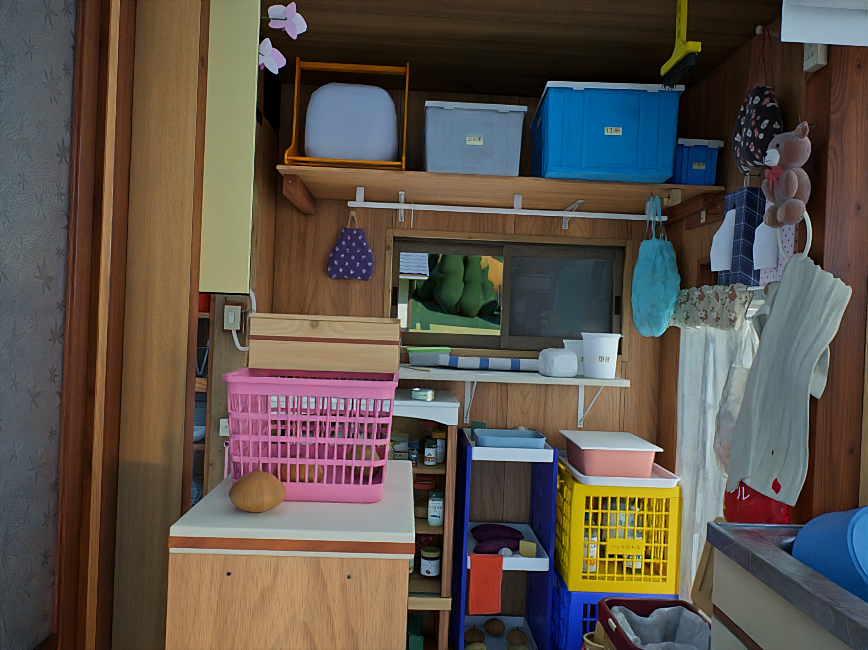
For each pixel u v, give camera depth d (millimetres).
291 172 2132
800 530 1385
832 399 1466
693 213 2262
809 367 1420
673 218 2443
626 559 2181
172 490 1237
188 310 1238
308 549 883
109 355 1179
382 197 2513
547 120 2042
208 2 1279
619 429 2643
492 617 2615
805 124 1450
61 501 1073
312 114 2101
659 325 2054
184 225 1235
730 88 2144
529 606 2568
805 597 1089
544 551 2311
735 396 1716
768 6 1816
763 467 1497
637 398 2645
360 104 2088
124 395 1233
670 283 2069
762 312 1529
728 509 1586
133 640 1236
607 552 2176
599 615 1783
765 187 1548
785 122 1819
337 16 1983
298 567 888
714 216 2186
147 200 1232
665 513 2182
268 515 943
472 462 2623
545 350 2278
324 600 889
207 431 2230
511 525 2615
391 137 2124
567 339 2659
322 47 2218
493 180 2129
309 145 2106
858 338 1468
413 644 2404
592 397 2639
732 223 1934
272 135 2469
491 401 2624
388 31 2073
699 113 2369
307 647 889
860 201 1466
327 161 2065
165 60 1232
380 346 1155
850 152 1465
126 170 1218
